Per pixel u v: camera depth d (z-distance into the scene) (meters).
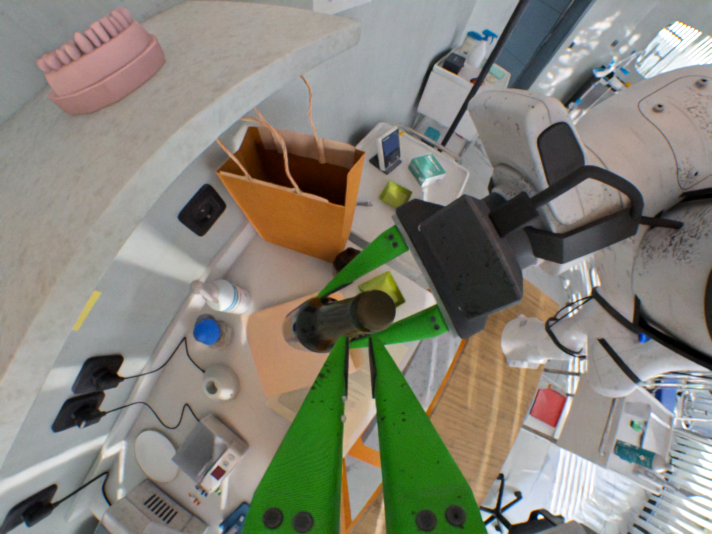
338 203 0.470
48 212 0.052
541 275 1.576
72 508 0.230
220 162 0.331
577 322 0.375
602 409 0.548
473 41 0.905
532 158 0.076
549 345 0.443
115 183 0.058
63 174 0.058
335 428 0.058
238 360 0.461
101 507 0.281
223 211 0.399
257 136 0.328
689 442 0.987
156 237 0.287
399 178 0.714
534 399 1.079
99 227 0.055
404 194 0.691
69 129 0.066
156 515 0.264
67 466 0.216
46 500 0.170
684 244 0.054
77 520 0.259
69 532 0.238
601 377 0.281
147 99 0.072
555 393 1.091
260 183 0.277
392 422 0.059
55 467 0.192
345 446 0.424
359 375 0.475
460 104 1.022
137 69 0.069
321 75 0.397
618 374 0.254
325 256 0.503
